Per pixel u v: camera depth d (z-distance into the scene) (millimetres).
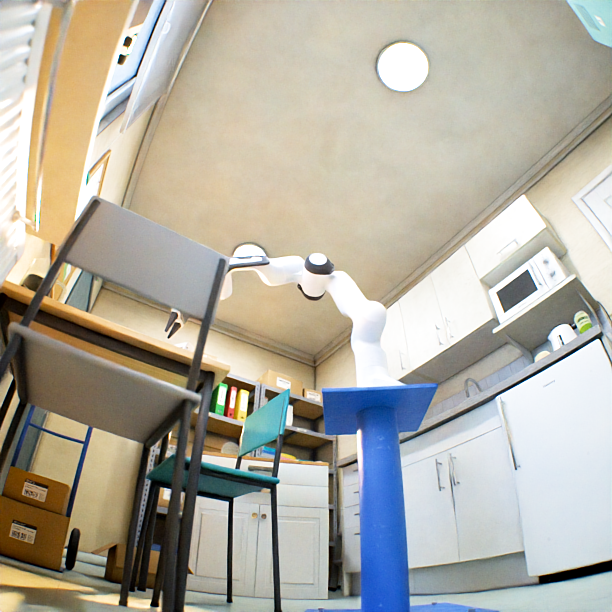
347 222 2927
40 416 2219
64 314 938
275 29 1757
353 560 1927
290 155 2469
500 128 2146
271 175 2604
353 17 1679
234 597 1441
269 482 1163
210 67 1945
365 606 777
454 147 2319
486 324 2080
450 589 1382
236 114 2217
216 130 2310
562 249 1953
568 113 1944
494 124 2130
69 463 2445
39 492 1146
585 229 1867
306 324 3999
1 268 679
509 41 1651
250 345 4087
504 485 1344
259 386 3347
